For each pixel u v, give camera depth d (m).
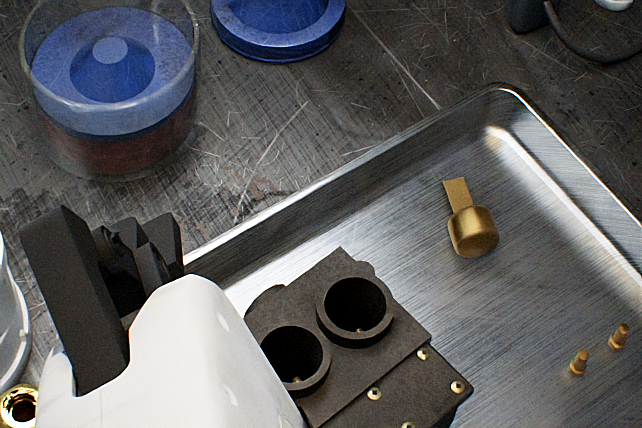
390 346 0.783
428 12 1.025
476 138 0.957
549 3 0.980
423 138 0.922
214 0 0.994
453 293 0.887
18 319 0.821
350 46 1.002
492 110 0.952
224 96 0.970
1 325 0.789
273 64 0.989
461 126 0.943
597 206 0.910
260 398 0.297
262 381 0.310
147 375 0.278
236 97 0.970
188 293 0.306
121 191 0.921
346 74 0.987
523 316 0.880
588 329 0.877
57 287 0.299
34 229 0.304
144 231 0.386
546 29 1.022
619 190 0.943
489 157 0.949
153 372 0.279
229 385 0.278
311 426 0.337
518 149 0.953
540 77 0.995
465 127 0.948
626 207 0.887
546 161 0.938
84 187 0.921
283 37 0.977
